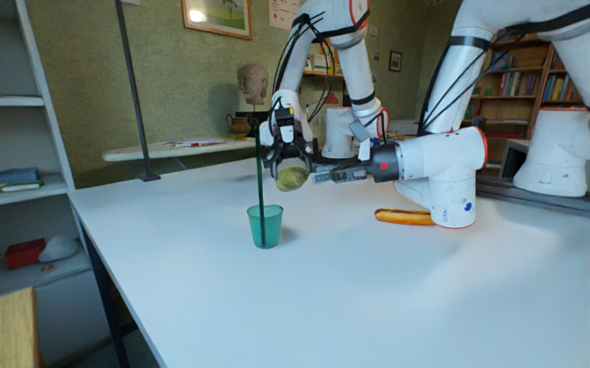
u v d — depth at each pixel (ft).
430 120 1.862
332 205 2.426
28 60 3.562
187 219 2.151
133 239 1.837
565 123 2.101
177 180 3.253
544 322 1.124
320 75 7.021
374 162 1.632
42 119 3.776
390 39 9.921
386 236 1.857
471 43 1.707
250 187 2.963
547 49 9.150
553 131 2.167
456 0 10.752
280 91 2.402
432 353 0.989
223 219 2.147
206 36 5.221
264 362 0.958
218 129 5.817
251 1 5.727
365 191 2.804
